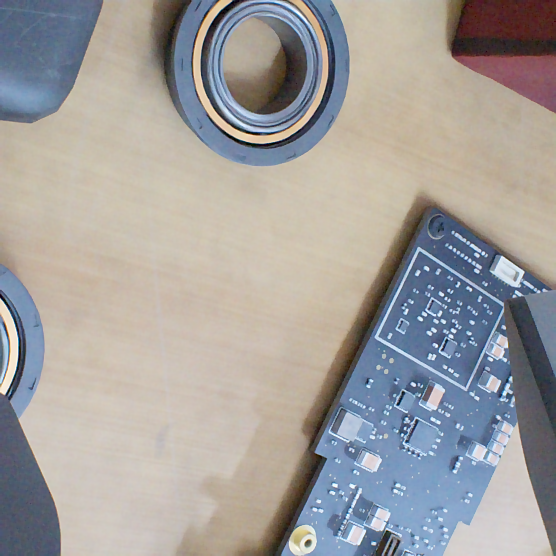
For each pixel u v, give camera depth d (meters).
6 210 0.176
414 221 0.220
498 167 0.230
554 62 0.197
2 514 0.103
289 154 0.194
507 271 0.230
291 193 0.204
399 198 0.217
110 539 0.195
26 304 0.173
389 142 0.214
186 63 0.180
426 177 0.220
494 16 0.209
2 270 0.170
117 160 0.184
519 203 0.234
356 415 0.215
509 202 0.233
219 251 0.198
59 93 0.151
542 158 0.236
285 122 0.192
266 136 0.192
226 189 0.196
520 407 0.108
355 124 0.209
